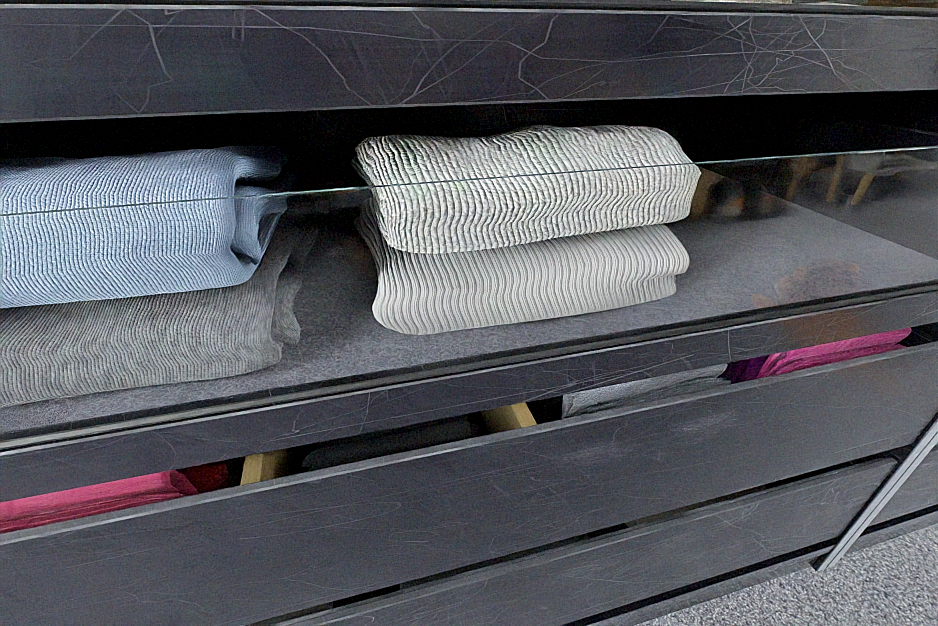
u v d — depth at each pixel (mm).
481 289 318
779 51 223
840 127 534
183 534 291
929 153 455
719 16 207
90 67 159
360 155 355
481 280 321
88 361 268
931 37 242
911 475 578
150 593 313
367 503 323
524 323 358
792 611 628
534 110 713
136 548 287
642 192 305
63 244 229
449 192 274
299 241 454
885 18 229
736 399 377
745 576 607
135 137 595
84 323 272
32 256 229
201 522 290
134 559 292
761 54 222
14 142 468
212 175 257
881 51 238
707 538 512
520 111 708
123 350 271
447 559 391
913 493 617
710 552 536
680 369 336
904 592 649
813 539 607
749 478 460
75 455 240
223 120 611
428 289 308
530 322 360
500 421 451
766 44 220
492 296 321
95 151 591
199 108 173
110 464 248
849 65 238
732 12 208
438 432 377
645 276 347
